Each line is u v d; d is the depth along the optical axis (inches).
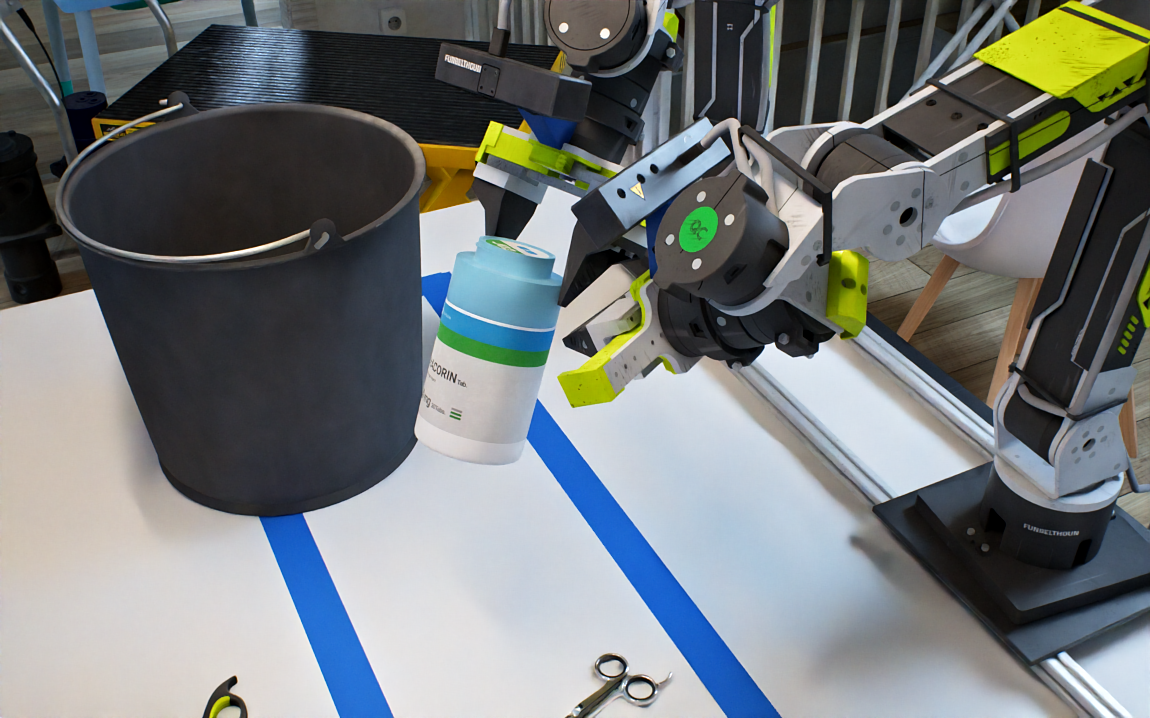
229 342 35.41
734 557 38.64
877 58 160.53
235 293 34.35
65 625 36.34
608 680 34.31
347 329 36.80
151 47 155.29
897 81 164.36
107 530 39.75
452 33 134.03
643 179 26.24
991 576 35.70
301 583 37.74
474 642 35.74
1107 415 33.07
